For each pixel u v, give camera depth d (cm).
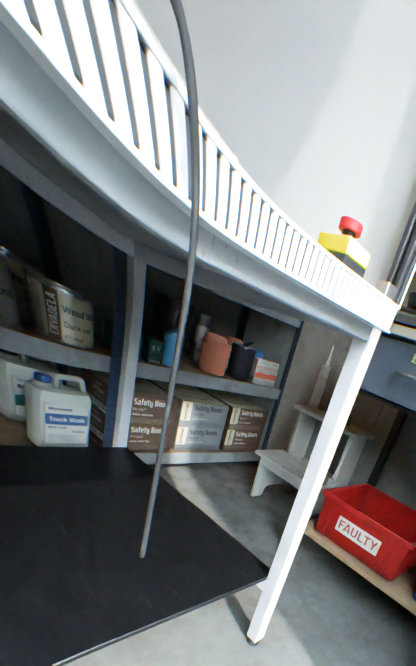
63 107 30.7
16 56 29.6
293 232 41.4
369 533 128.6
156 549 89.8
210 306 209.2
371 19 69.1
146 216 34.5
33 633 61.0
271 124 81.1
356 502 162.8
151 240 85.6
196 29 89.7
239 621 109.2
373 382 115.8
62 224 156.4
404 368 109.1
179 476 182.9
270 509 183.7
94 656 84.8
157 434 173.5
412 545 118.5
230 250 40.9
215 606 111.4
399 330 105.8
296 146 78.1
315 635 114.6
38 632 61.4
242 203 36.0
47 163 77.2
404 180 66.1
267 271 45.4
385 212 68.2
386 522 159.7
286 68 78.2
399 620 136.4
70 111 30.9
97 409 164.1
